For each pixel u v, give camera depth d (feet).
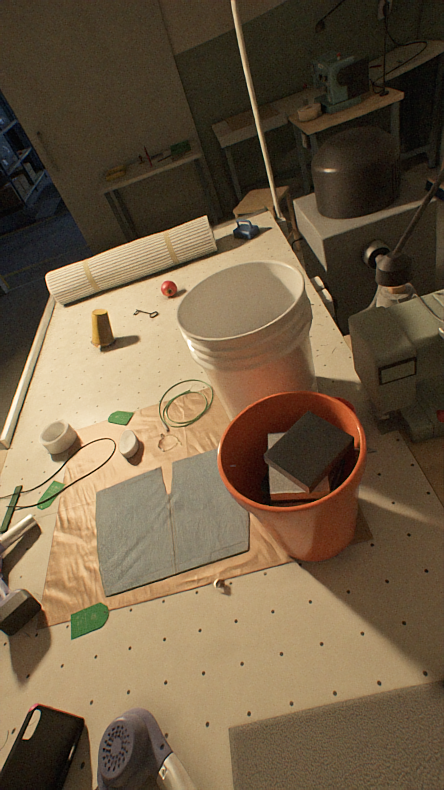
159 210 13.746
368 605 2.583
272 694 2.410
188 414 4.210
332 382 3.948
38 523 3.804
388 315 3.003
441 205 10.679
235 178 11.731
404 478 3.086
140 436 4.192
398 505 2.961
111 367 5.200
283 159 13.396
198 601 2.904
